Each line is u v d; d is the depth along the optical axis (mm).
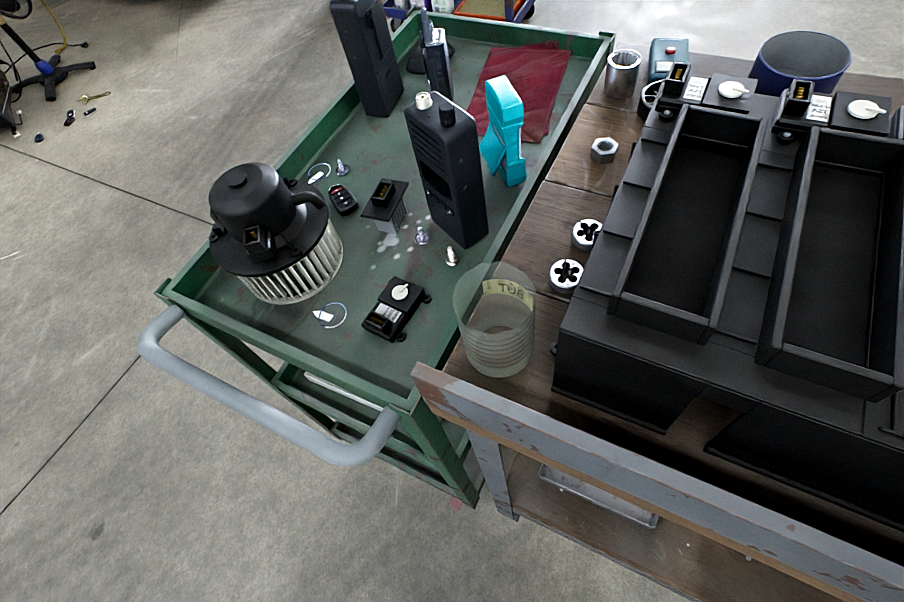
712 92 434
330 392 934
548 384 457
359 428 847
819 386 305
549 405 446
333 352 604
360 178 767
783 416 310
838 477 343
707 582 915
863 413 294
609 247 383
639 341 338
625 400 403
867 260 356
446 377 399
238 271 584
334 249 655
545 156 683
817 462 339
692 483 332
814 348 326
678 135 402
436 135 505
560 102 802
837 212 381
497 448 578
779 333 298
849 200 386
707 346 329
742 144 421
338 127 843
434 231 688
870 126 388
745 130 410
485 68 869
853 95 409
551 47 870
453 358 485
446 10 2189
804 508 375
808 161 368
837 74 552
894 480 312
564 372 414
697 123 425
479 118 803
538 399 451
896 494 326
